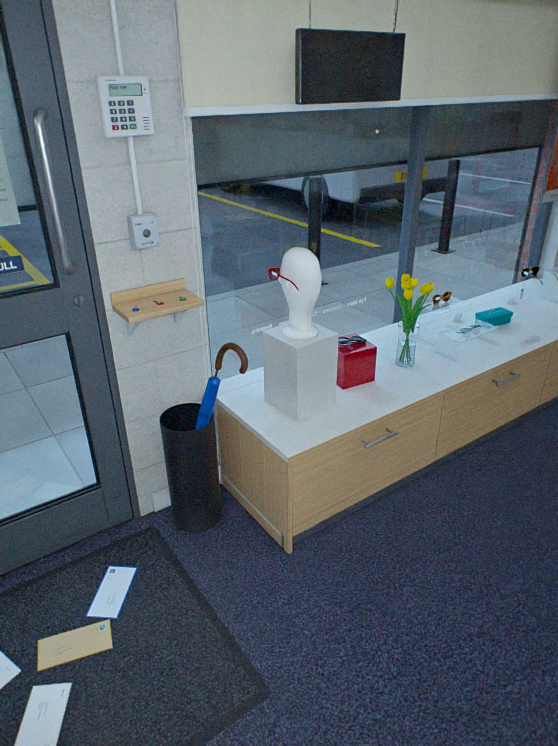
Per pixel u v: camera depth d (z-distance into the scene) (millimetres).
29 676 1645
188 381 2132
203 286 2009
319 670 1657
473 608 1844
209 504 2131
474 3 2218
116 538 2146
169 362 2049
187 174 1811
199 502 2100
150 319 1935
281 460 1898
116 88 1568
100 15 1497
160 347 2002
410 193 2597
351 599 1882
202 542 2122
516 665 1664
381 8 1978
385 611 1838
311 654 1703
